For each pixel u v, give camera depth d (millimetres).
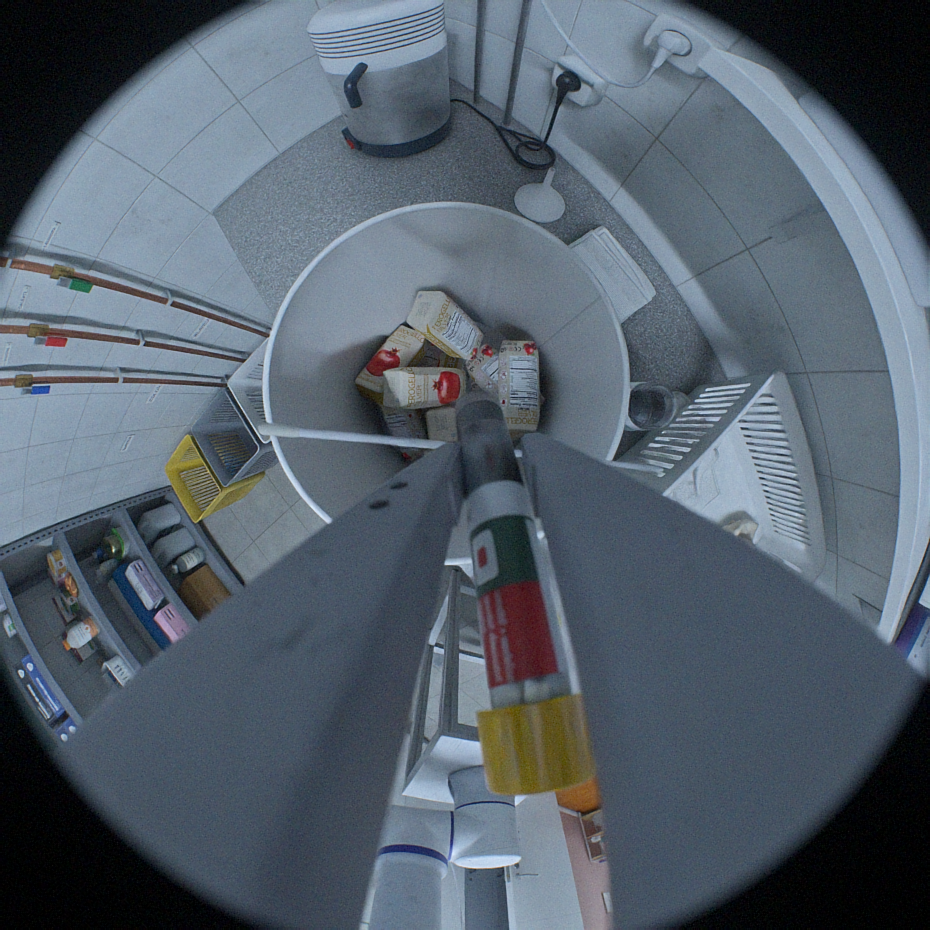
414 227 204
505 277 283
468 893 665
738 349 429
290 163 428
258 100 247
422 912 157
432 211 185
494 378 405
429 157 438
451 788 596
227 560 1518
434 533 55
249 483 1325
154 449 1005
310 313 224
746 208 227
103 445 670
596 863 1303
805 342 276
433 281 319
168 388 827
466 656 1445
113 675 555
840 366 228
